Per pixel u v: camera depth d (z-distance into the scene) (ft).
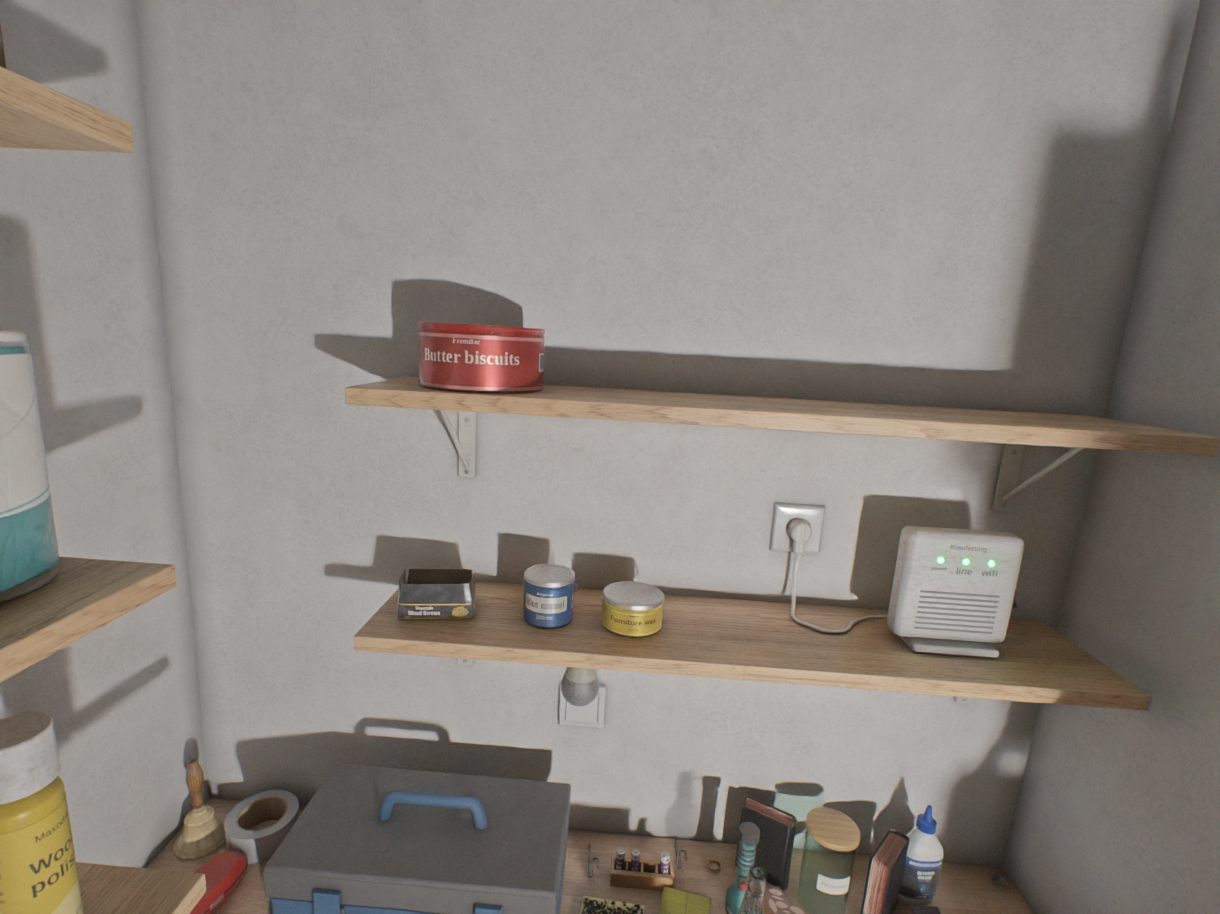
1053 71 2.782
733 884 3.248
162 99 3.013
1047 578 3.270
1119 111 2.801
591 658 2.710
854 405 2.930
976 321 3.022
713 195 2.968
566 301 3.108
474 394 2.500
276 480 3.392
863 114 2.860
